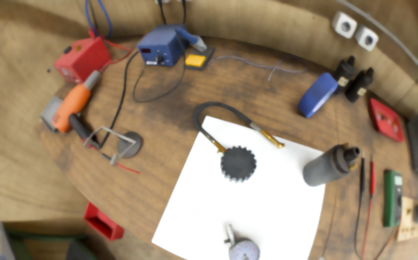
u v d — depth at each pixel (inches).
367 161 10.36
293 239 8.71
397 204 5.66
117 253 35.25
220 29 20.47
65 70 17.32
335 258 6.86
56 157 14.06
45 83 20.75
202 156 12.78
